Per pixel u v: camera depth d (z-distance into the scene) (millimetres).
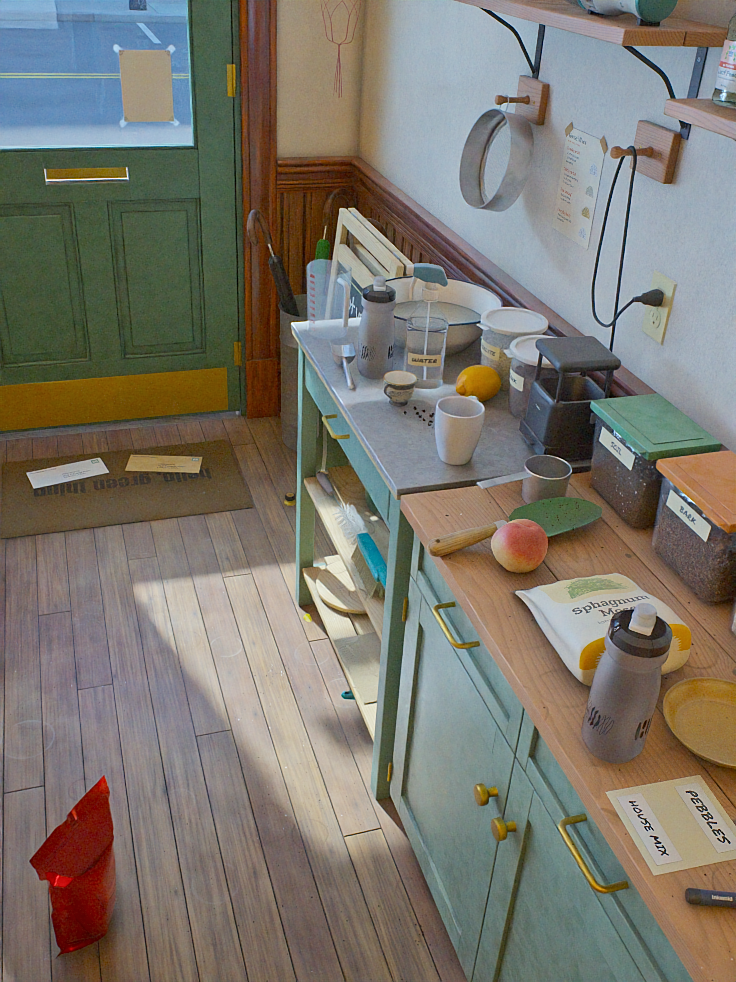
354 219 2584
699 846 1004
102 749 2117
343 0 2863
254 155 3006
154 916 1779
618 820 1029
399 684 1864
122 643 2417
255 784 2054
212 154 2985
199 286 3214
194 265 3171
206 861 1885
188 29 2787
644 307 1683
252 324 3308
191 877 1853
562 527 1490
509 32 2036
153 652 2394
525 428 1740
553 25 1487
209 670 2348
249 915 1790
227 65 2862
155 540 2806
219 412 3469
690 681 1188
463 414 1682
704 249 1508
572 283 1910
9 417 3238
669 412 1533
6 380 3169
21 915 1768
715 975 883
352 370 1982
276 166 3046
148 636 2444
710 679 1192
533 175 2010
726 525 1268
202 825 1957
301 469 2346
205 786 2043
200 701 2257
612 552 1461
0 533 2799
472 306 2173
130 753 2111
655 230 1625
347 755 2136
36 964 1689
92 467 3116
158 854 1893
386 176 2884
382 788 2017
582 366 1592
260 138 2983
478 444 1735
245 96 2903
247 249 3157
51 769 2062
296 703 2273
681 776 1086
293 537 2854
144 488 3029
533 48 1946
